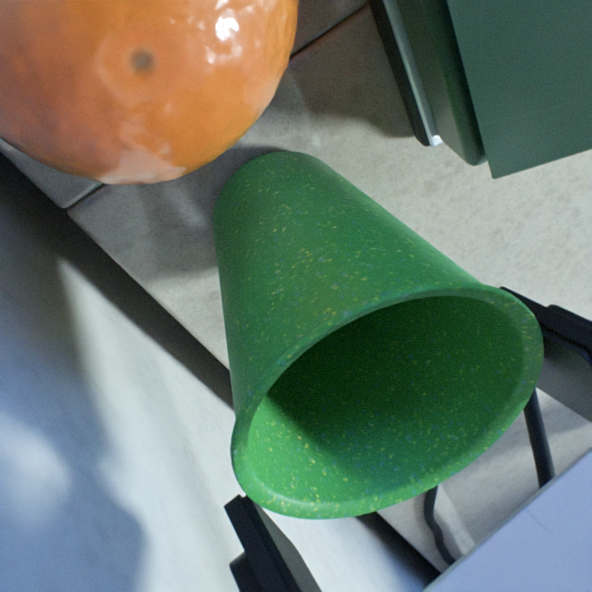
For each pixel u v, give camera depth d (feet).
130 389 0.746
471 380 0.604
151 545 0.589
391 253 0.488
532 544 0.340
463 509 1.463
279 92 0.674
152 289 0.784
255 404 0.451
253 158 0.714
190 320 0.836
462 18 0.516
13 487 0.463
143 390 0.778
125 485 0.609
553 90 0.564
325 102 0.699
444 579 0.349
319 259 0.497
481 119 0.588
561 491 0.355
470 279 0.481
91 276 0.840
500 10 0.511
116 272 0.939
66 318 0.701
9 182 0.775
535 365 0.535
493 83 0.560
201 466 0.805
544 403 1.273
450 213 0.863
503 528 0.355
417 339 0.663
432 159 0.796
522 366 0.540
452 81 0.591
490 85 0.561
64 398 0.600
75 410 0.605
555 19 0.516
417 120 0.716
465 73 0.553
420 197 0.829
